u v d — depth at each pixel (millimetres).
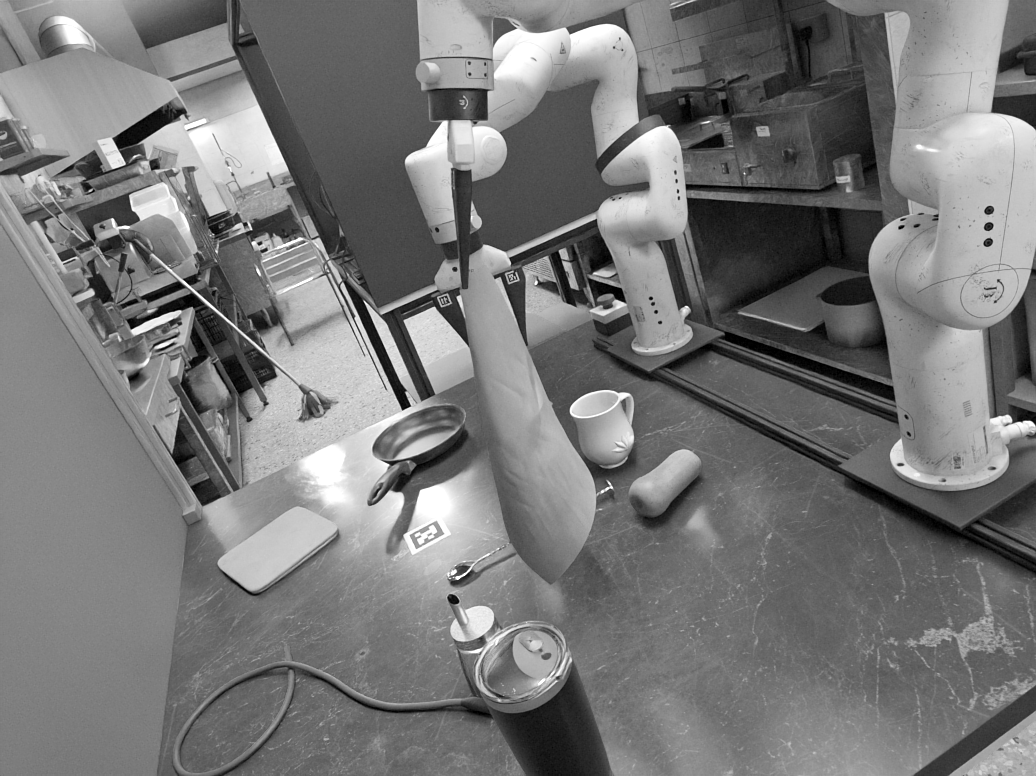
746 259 2960
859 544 855
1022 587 731
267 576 1214
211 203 8612
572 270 4051
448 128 764
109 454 1275
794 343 2540
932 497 846
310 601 1128
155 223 4184
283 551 1270
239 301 6281
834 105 2036
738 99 2996
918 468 876
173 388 2796
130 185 4437
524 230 2253
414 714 851
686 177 2674
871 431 1037
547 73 1156
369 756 818
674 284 2519
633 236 1344
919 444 857
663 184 1270
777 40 2847
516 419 844
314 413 4059
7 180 4019
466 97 725
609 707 769
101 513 1120
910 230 760
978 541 797
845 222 3009
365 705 891
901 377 834
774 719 694
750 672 749
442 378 3277
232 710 964
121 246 4047
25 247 1322
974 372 798
